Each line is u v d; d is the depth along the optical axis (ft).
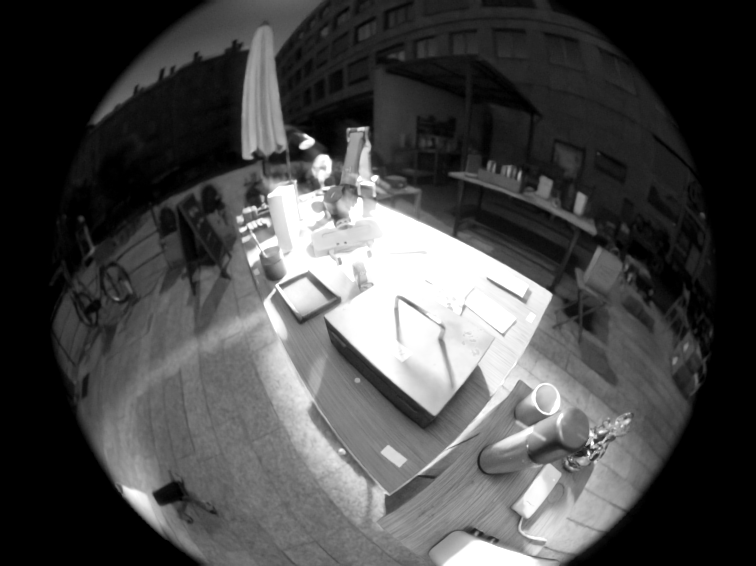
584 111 8.505
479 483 0.869
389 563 0.901
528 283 1.912
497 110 16.500
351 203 2.095
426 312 1.078
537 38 5.628
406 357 1.001
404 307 1.271
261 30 1.632
